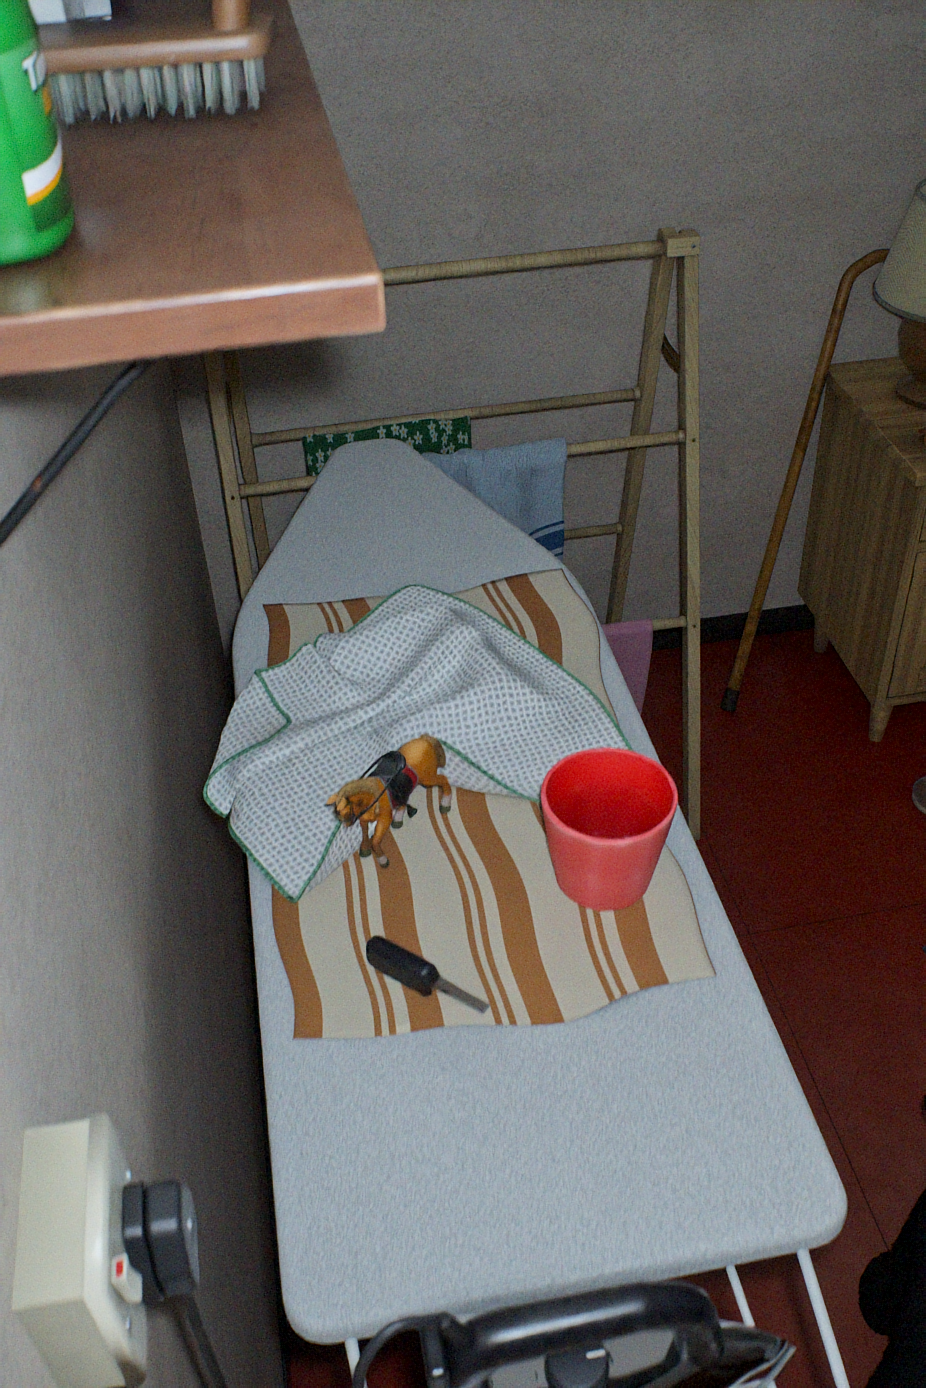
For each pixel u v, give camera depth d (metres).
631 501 2.307
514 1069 0.958
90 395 1.164
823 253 2.260
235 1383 1.152
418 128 2.012
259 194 0.534
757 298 2.292
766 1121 0.916
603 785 1.091
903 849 2.292
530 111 2.026
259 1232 1.573
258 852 1.131
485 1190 0.885
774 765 2.468
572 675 1.297
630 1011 0.993
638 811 1.090
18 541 0.767
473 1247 0.854
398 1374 1.639
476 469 1.967
